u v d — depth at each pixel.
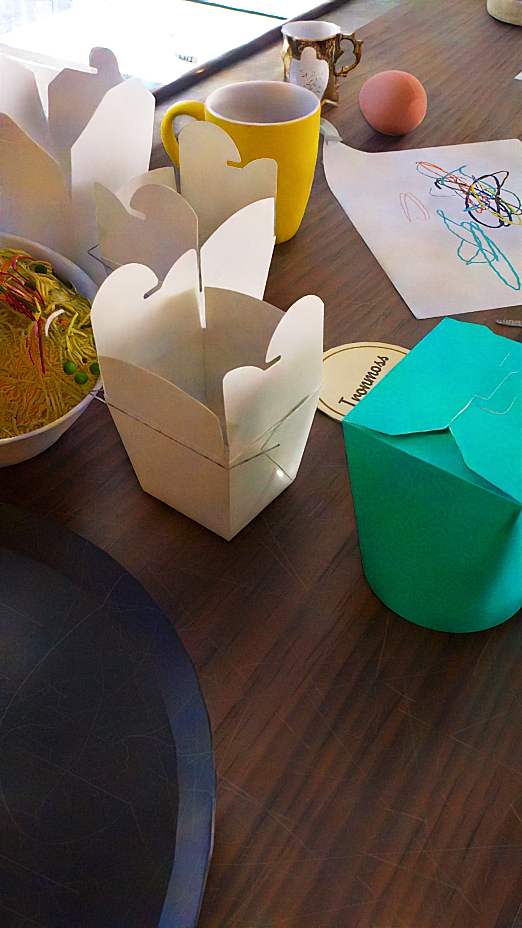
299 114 0.700
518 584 0.415
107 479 0.519
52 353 0.518
